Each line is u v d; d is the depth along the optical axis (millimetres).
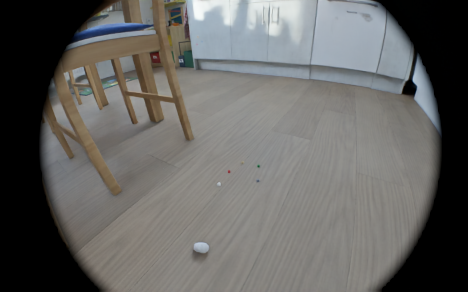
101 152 731
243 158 674
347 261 350
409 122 925
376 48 1298
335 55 1493
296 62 1697
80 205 483
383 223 418
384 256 345
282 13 1524
